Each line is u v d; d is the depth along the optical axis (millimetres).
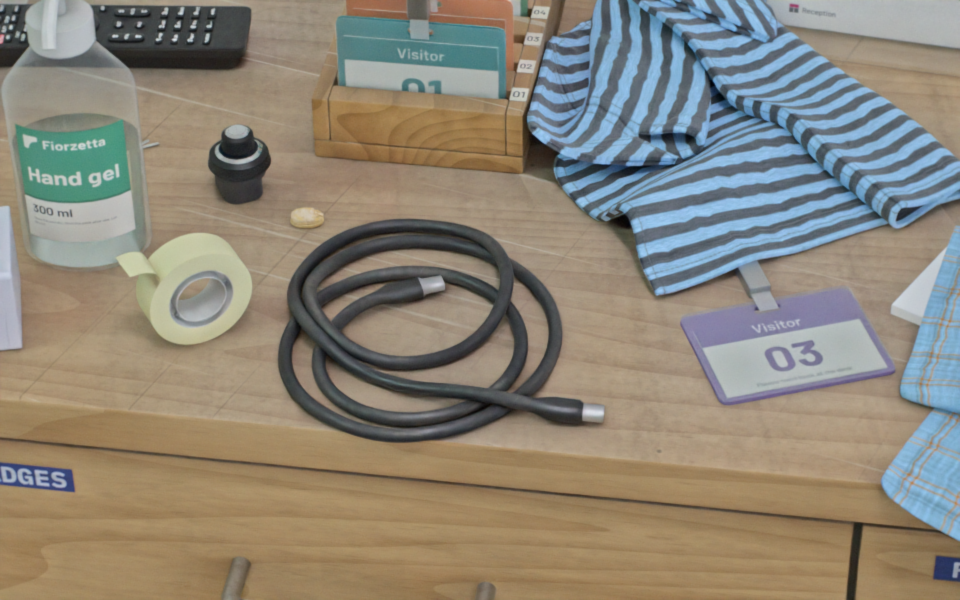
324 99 1510
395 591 1437
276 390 1386
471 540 1405
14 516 1446
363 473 1390
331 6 1652
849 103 1538
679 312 1429
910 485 1326
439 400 1379
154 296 1383
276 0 1658
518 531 1396
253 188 1501
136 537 1442
